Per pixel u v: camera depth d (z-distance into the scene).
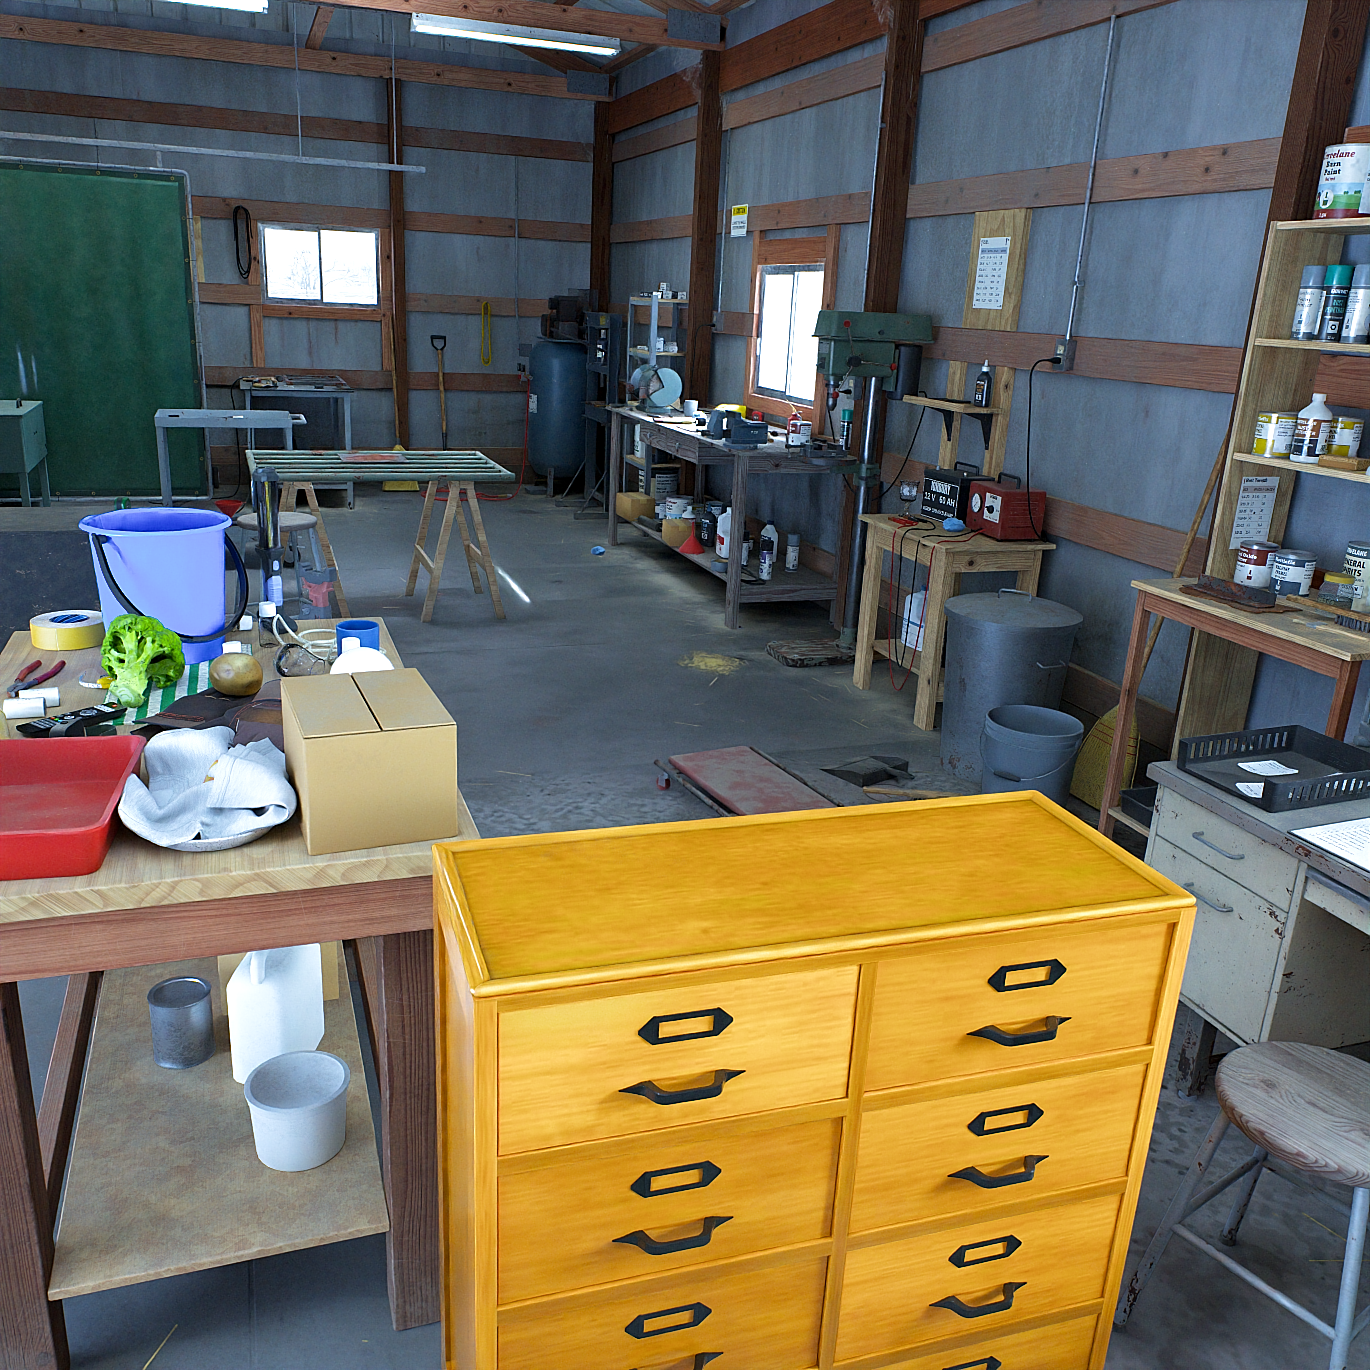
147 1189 1.887
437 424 10.037
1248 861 2.339
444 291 9.732
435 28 6.859
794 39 6.471
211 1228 1.817
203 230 9.022
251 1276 2.009
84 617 2.476
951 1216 1.416
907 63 5.372
